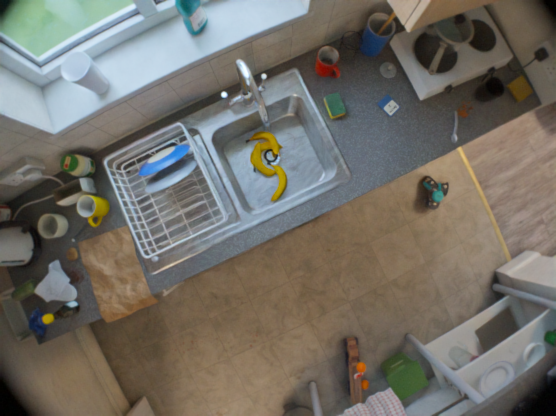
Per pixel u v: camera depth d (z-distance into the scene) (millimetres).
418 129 1093
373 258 1960
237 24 872
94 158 1087
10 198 1071
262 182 1241
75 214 1073
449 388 1720
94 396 1653
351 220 1977
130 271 1048
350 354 1821
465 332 1767
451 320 1929
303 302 1941
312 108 1096
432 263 1956
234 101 1037
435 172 1999
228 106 1097
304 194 1075
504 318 1770
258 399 1896
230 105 1040
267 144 1216
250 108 1097
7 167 868
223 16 874
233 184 1123
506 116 1097
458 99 1102
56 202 998
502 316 1771
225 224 1074
